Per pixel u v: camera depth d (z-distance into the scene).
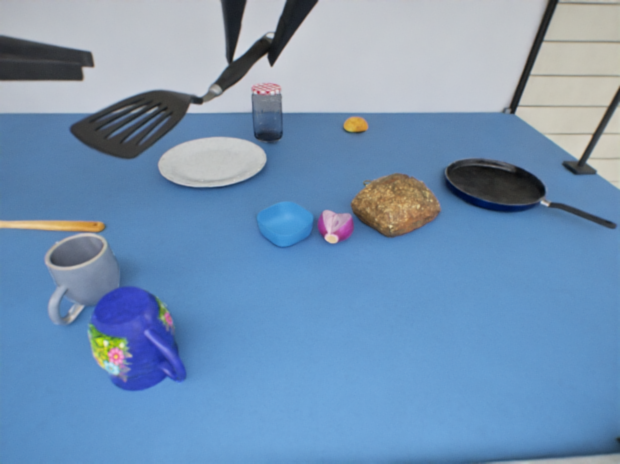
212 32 1.115
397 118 1.267
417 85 1.258
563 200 0.878
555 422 0.466
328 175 0.946
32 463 0.416
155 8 1.067
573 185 0.936
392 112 1.410
